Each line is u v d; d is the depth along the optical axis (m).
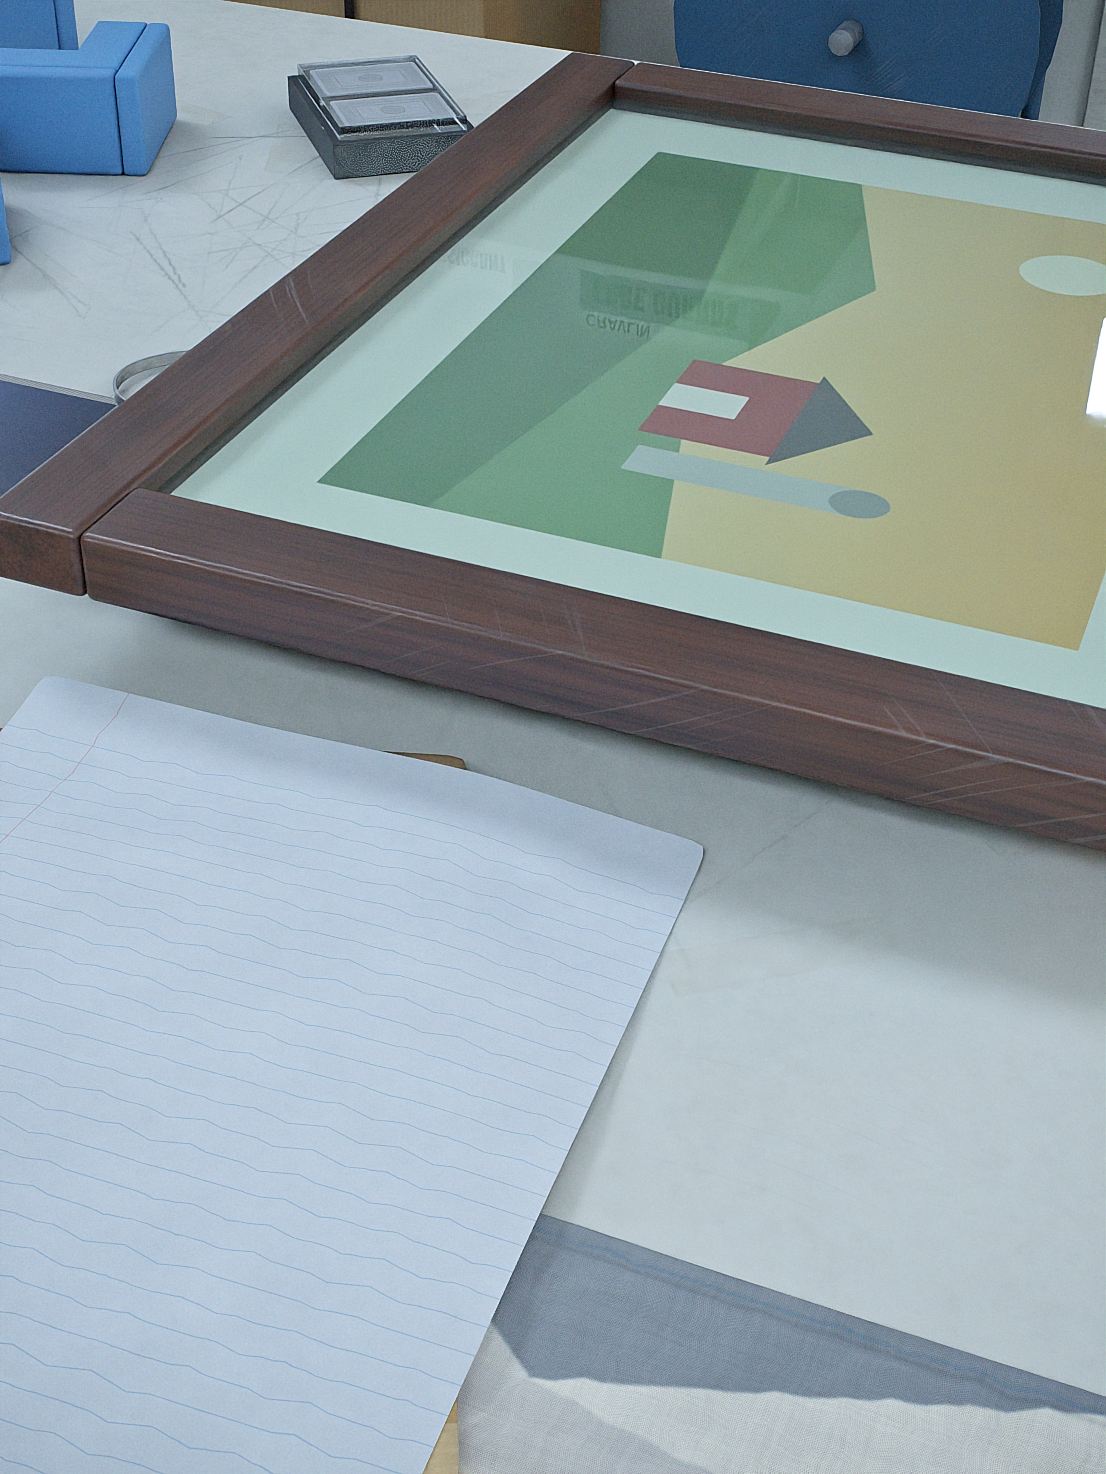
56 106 0.991
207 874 0.564
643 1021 0.535
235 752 0.614
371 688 0.656
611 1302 0.460
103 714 0.626
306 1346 0.438
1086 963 0.557
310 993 0.527
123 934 0.543
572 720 0.644
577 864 0.581
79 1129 0.486
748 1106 0.511
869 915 0.571
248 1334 0.440
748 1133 0.504
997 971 0.554
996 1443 0.432
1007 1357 0.451
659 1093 0.514
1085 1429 0.435
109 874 0.563
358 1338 0.440
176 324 0.874
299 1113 0.493
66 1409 0.423
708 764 0.627
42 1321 0.441
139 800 0.595
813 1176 0.493
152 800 0.595
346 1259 0.457
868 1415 0.437
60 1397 0.425
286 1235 0.462
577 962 0.547
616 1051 0.526
